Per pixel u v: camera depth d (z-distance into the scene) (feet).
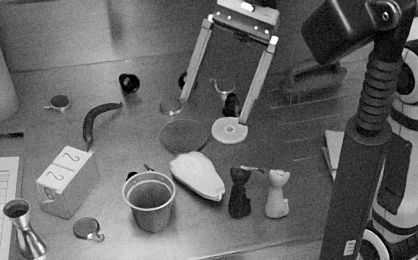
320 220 4.148
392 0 1.965
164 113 4.644
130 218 4.095
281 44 5.164
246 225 4.100
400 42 2.054
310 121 4.673
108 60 4.945
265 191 4.272
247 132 4.553
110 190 4.222
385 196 2.956
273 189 3.994
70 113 4.615
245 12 2.798
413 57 2.407
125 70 4.906
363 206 2.634
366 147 2.357
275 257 4.115
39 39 4.669
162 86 4.823
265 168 4.391
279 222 4.125
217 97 4.780
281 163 4.424
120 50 4.904
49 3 4.481
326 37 2.072
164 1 4.685
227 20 2.806
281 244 4.025
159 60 4.990
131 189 3.940
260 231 4.077
